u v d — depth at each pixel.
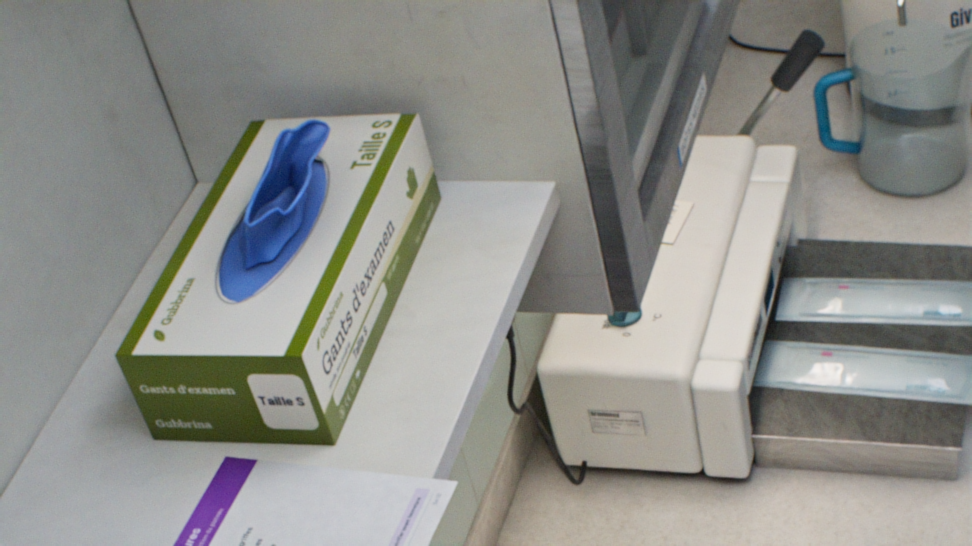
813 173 2.165
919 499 1.747
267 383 0.953
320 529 0.934
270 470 0.977
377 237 1.021
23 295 1.025
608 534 1.813
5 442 1.021
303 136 1.032
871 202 2.099
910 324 1.855
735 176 1.923
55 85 1.034
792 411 1.803
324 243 0.998
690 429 1.773
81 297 1.085
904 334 1.846
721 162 1.946
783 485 1.804
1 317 1.006
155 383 0.979
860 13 2.113
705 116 2.305
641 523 1.813
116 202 1.114
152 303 0.996
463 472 1.748
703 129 2.285
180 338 0.966
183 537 0.955
